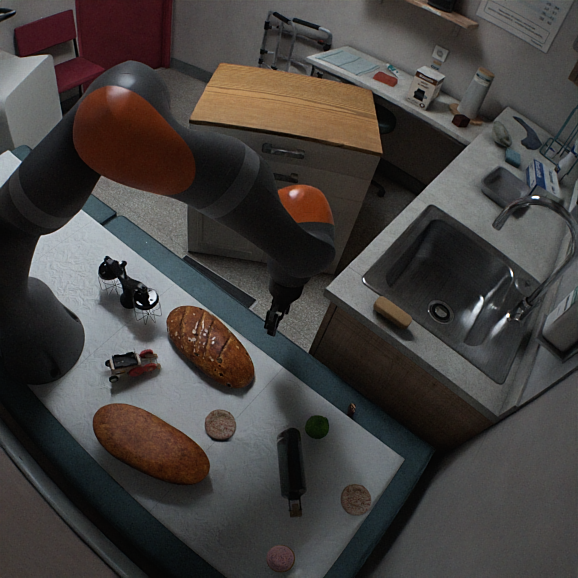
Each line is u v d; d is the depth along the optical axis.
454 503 0.825
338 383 1.105
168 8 2.636
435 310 1.220
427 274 1.293
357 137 1.572
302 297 2.104
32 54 2.047
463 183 1.351
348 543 0.904
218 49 2.782
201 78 3.083
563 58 1.517
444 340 0.979
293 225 0.692
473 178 1.386
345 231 1.935
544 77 1.660
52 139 0.535
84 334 1.039
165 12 2.682
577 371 0.674
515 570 0.453
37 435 0.894
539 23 1.458
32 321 0.807
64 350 0.951
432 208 1.231
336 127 1.585
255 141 1.543
